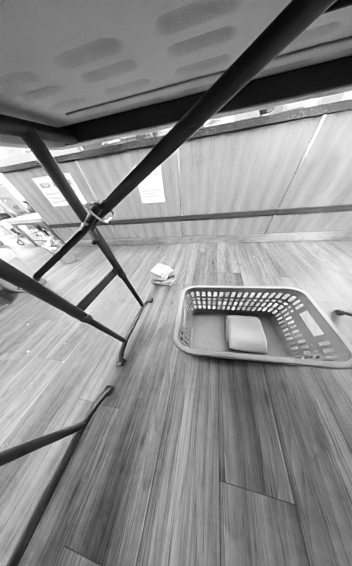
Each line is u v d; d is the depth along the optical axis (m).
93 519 0.351
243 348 0.605
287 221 1.227
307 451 0.397
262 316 0.747
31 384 0.611
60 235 1.785
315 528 0.315
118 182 1.171
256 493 0.355
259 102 0.242
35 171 1.197
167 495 0.366
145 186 1.164
